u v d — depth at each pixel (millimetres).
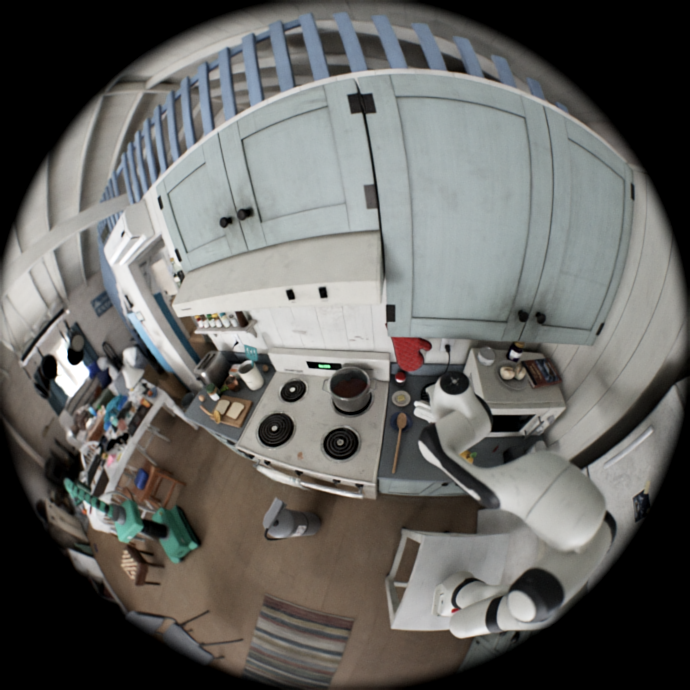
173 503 1200
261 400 1145
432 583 305
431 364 1041
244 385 1261
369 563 869
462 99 137
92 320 2203
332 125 255
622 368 186
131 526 445
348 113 229
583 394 387
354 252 413
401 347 887
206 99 404
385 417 956
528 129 115
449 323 518
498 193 267
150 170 753
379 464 838
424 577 337
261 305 480
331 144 293
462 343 914
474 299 457
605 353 281
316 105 219
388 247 429
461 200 313
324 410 1040
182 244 525
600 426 249
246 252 530
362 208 381
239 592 590
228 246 509
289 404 1100
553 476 119
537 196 220
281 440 911
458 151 239
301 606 562
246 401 1122
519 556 308
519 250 330
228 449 1786
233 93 425
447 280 449
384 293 854
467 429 337
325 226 427
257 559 898
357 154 297
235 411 1054
